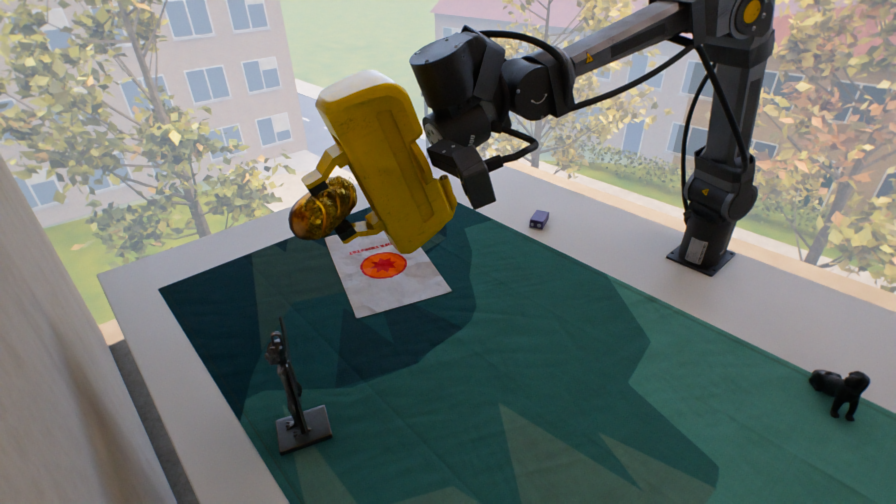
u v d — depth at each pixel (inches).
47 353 23.04
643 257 31.76
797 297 27.91
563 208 37.86
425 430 20.69
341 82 16.43
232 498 18.32
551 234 34.51
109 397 38.85
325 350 24.93
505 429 20.65
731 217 27.84
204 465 19.52
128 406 51.90
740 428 20.46
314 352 24.82
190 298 28.90
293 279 30.36
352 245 33.61
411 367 23.80
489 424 20.88
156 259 32.72
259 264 31.89
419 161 18.13
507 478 18.75
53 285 40.56
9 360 16.07
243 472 19.22
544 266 31.04
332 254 32.59
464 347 24.92
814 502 17.72
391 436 20.47
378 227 19.61
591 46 19.57
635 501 17.88
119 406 42.85
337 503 18.04
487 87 18.30
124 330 26.62
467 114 18.58
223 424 21.20
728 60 23.37
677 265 30.90
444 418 21.19
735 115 24.81
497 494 18.21
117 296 29.27
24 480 11.94
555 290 28.86
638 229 34.86
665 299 27.99
